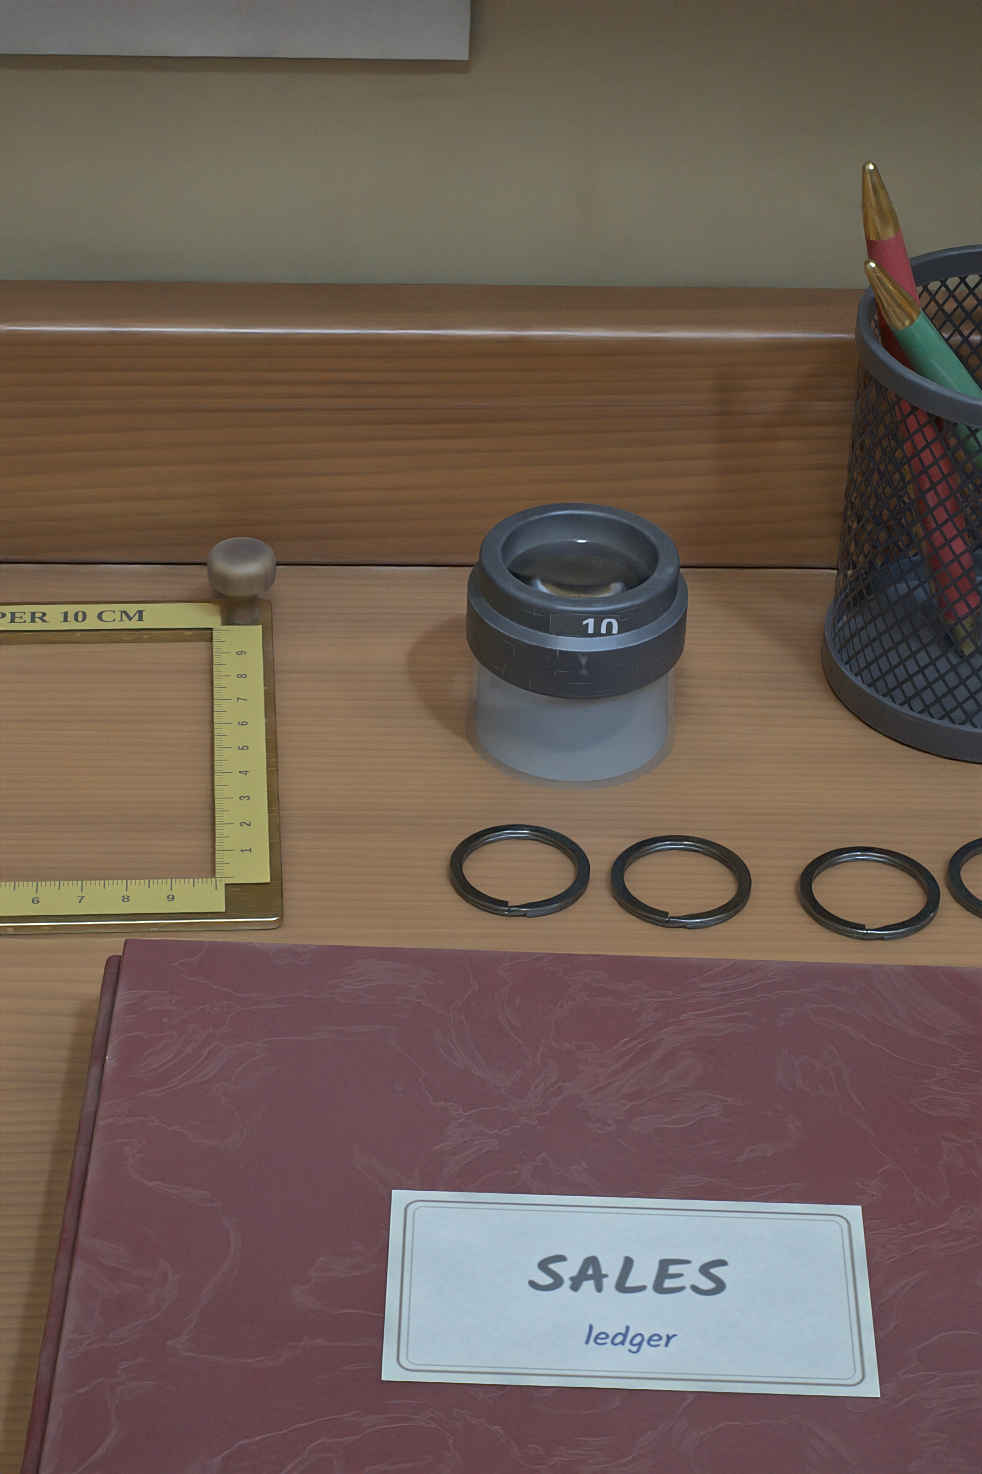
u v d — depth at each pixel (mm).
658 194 877
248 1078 699
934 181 878
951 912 794
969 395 789
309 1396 630
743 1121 693
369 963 730
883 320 812
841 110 866
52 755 833
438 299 876
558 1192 675
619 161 872
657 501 895
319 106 860
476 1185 676
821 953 781
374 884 796
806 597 899
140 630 872
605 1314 648
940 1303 654
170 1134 685
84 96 857
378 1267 657
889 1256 664
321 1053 706
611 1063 706
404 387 873
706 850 808
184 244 881
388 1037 711
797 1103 698
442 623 884
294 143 866
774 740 847
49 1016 755
